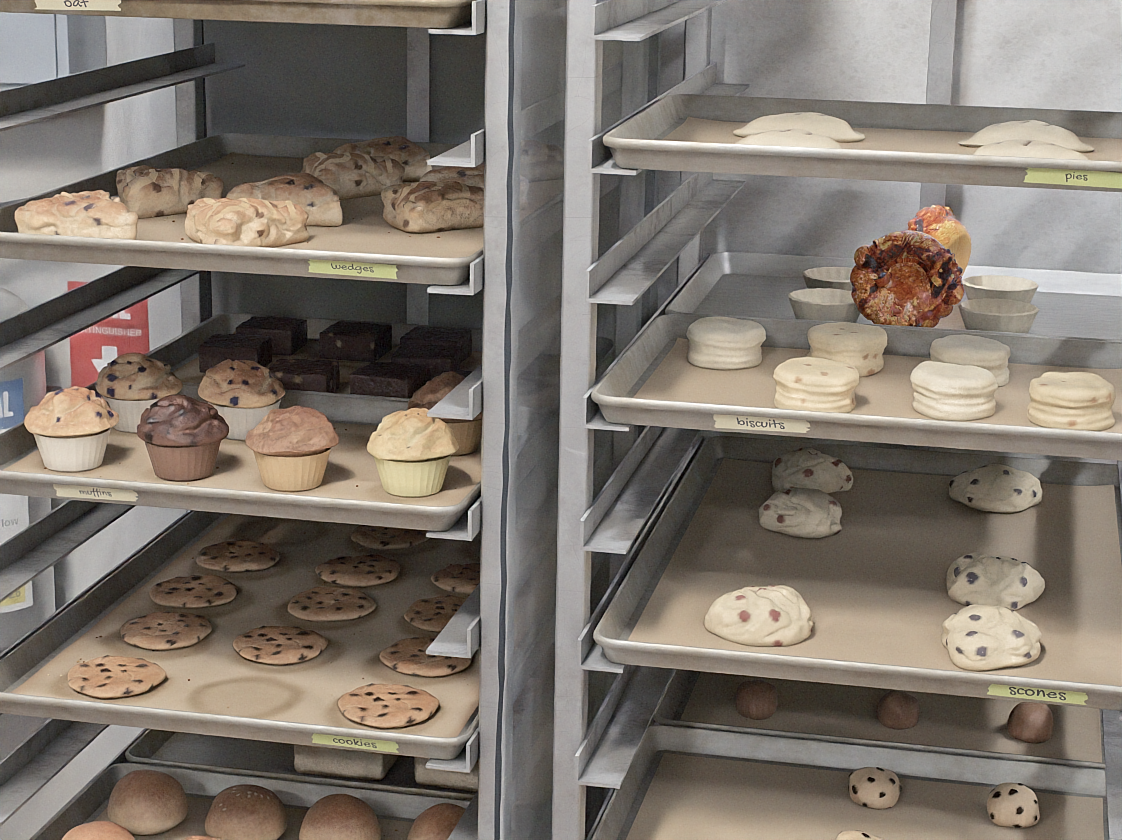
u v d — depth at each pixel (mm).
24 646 2036
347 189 2142
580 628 1819
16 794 2018
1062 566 2056
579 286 1748
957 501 2243
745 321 1949
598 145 1716
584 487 1789
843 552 2085
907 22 2298
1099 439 1654
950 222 2187
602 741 1904
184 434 1893
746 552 2081
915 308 2062
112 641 2108
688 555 2068
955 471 2352
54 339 2005
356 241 1925
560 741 1848
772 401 1814
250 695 1981
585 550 1772
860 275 2054
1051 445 1670
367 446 1878
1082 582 2012
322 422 1880
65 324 2067
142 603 2213
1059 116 1918
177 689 1992
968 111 1934
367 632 2143
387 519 1803
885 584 1996
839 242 2370
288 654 2052
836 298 2149
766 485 2297
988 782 2071
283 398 2140
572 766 1851
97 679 1981
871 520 2185
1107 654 1832
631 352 1890
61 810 2173
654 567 2025
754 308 2180
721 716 2218
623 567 1973
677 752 2129
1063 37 2268
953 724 2209
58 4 1755
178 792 2174
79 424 1916
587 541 1785
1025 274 2291
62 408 1917
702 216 2109
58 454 1927
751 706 2200
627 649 1783
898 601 1952
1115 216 2301
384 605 2219
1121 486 1967
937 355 1876
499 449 1796
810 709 2240
